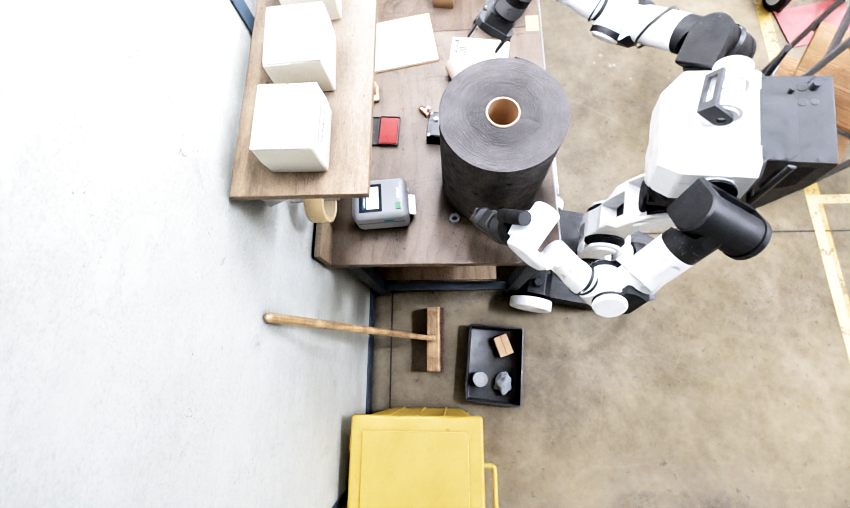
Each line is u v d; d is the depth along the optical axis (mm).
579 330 2090
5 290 392
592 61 2510
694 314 2072
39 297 424
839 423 1899
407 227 1356
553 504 1891
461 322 2142
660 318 2079
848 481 1835
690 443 1919
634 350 2046
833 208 2167
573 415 1986
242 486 821
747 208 855
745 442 1904
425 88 1496
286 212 1060
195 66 690
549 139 974
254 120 701
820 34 1919
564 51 2543
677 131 888
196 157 689
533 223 913
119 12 532
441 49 1537
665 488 1877
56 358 441
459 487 1410
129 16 549
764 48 2452
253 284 879
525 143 974
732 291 2090
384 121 1454
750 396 1955
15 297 400
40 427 423
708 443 1914
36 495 418
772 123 829
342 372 1568
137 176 558
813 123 811
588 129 2389
